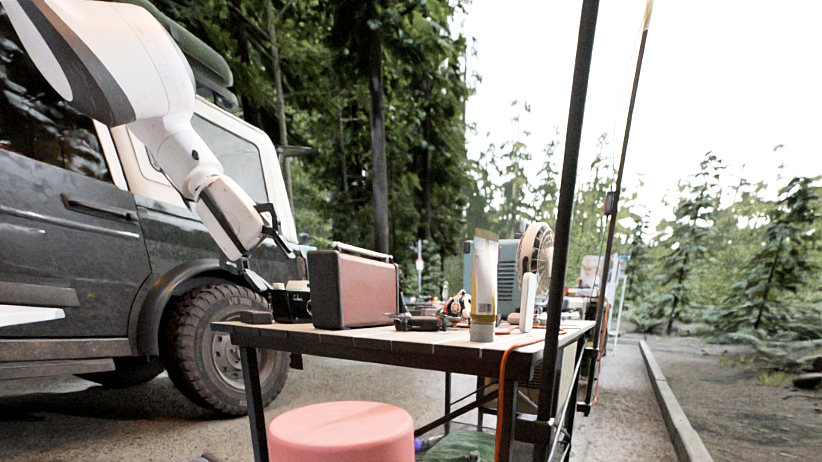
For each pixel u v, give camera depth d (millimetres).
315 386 3601
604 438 2441
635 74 1115
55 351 1877
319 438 321
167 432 2293
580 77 382
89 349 1973
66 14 527
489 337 524
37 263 1803
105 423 2425
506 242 1082
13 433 2226
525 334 686
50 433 2241
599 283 3563
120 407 2756
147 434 2263
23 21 517
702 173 9265
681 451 2089
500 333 647
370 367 4712
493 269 517
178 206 2261
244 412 2624
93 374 3106
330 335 570
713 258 8920
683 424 2415
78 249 1904
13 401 2802
